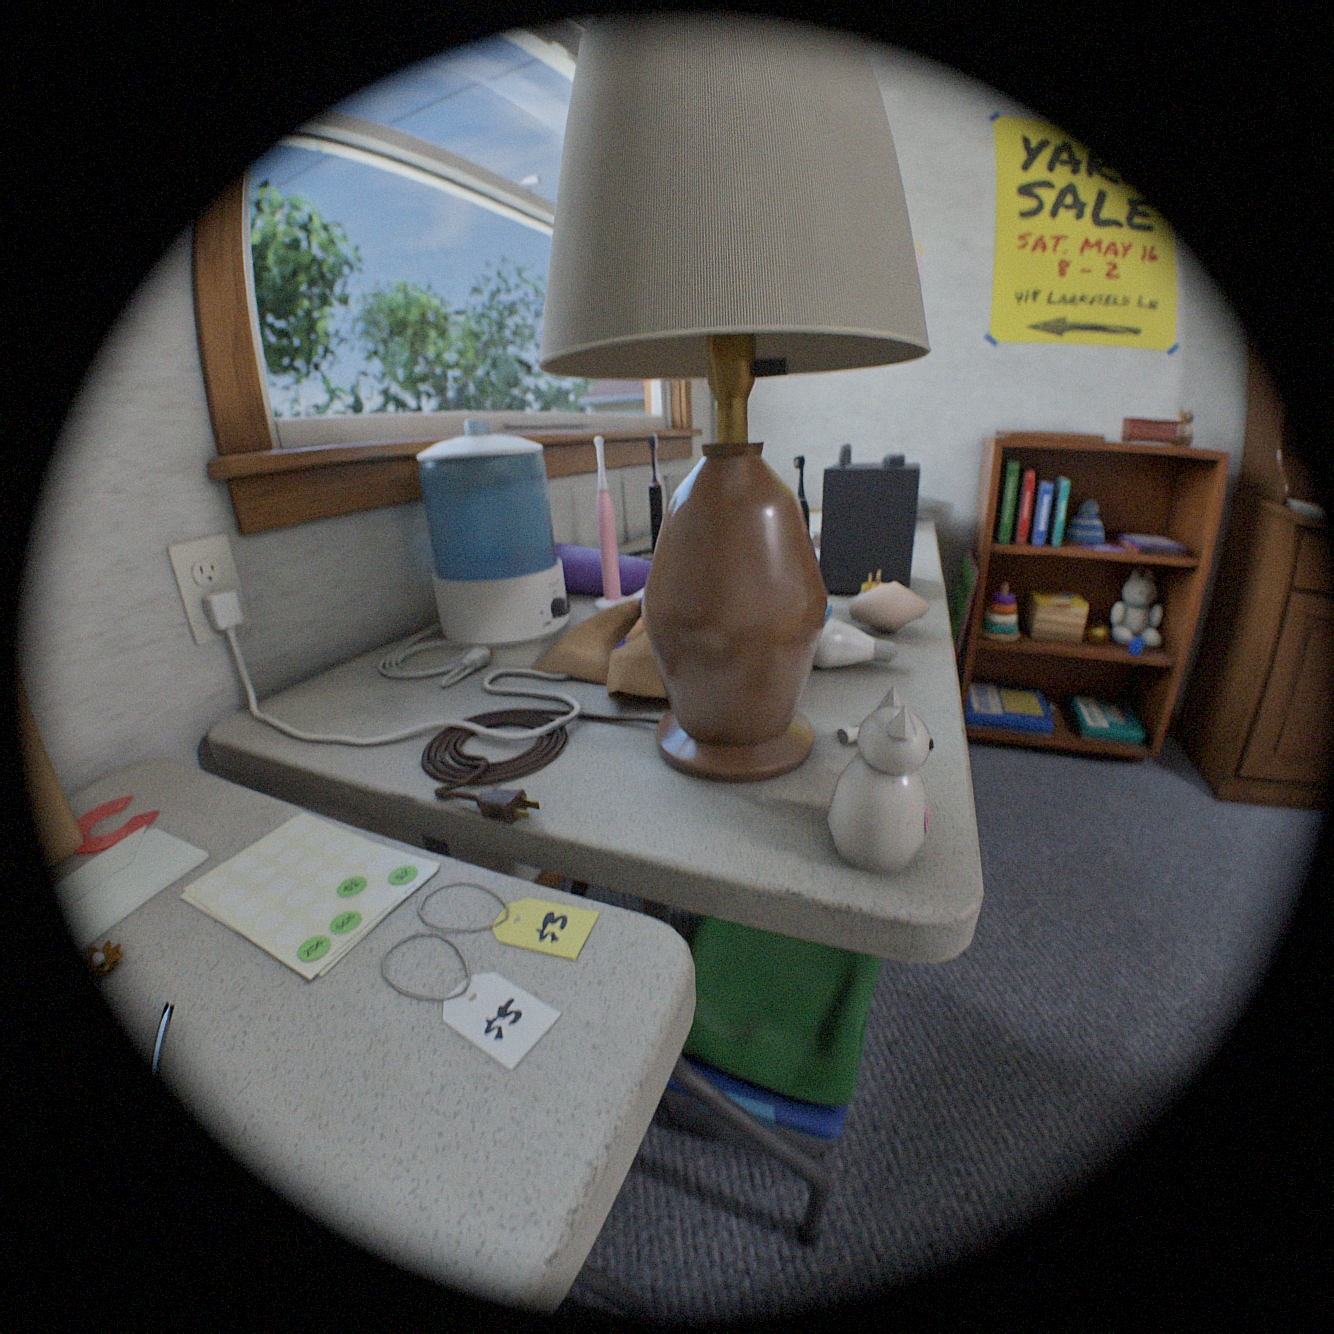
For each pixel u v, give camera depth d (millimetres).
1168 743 1809
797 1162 596
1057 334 1580
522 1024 268
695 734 475
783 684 436
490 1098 233
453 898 350
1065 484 1522
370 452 727
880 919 329
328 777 493
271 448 626
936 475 1866
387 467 791
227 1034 253
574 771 483
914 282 316
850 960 891
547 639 804
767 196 263
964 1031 965
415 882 361
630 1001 280
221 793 462
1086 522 1636
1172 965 1022
